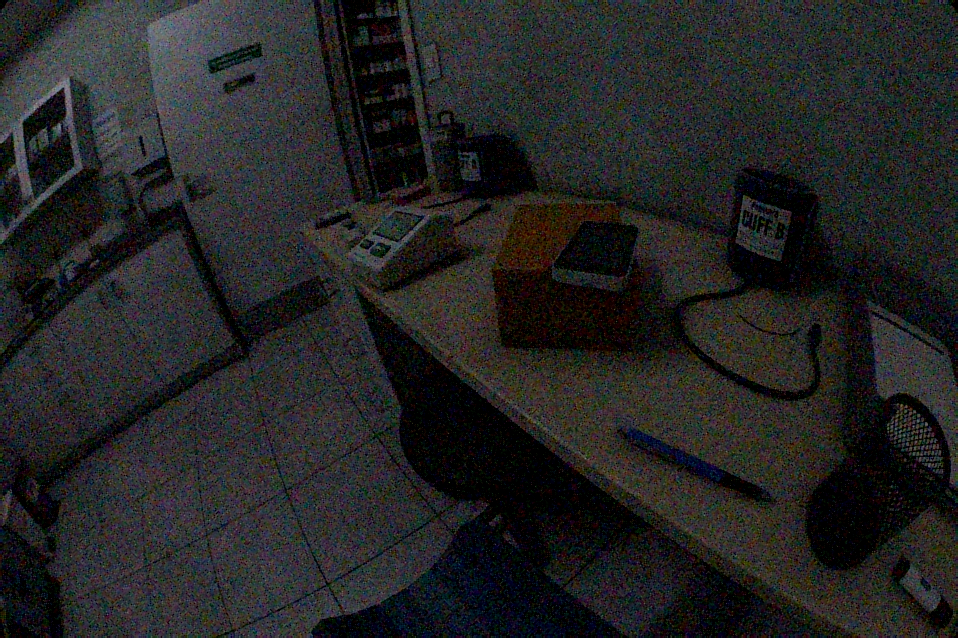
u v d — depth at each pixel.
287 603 0.682
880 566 0.071
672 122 0.482
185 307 1.392
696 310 0.351
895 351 0.197
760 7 0.231
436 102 0.951
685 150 0.492
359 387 1.437
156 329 1.303
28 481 0.515
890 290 0.247
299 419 1.311
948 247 0.130
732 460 0.200
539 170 0.793
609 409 0.266
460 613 0.201
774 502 0.161
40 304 0.825
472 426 0.591
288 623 0.628
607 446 0.238
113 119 0.959
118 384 1.190
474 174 0.775
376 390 1.105
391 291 0.478
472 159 0.753
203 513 0.916
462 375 0.343
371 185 2.079
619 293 0.283
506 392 0.299
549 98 0.656
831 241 0.338
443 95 0.910
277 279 1.844
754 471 0.187
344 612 0.679
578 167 0.700
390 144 2.150
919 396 0.138
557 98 0.640
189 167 1.264
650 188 0.589
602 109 0.577
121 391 1.211
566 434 0.253
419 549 0.844
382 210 0.853
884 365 0.192
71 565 0.462
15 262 0.658
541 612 0.174
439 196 0.878
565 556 0.777
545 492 0.871
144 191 1.321
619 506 0.867
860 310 0.225
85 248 1.122
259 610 0.646
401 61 1.787
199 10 0.834
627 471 0.217
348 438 1.211
